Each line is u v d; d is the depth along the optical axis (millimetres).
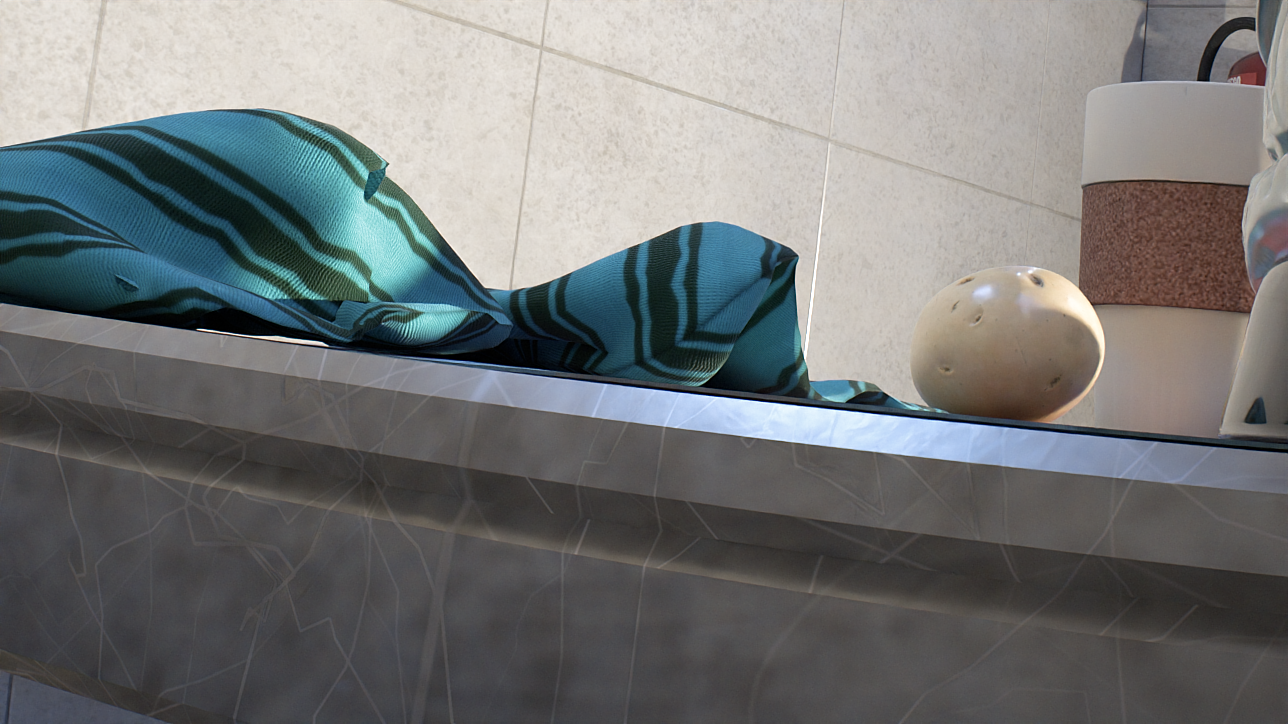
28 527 235
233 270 357
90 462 232
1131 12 2752
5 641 234
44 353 239
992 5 2445
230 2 1537
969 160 2402
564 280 405
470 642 200
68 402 236
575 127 1847
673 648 188
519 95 1789
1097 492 169
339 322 362
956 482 176
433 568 204
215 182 357
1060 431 319
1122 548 167
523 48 1793
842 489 182
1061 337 585
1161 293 645
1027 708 169
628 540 195
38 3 1401
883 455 180
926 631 175
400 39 1676
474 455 204
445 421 206
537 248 1807
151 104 1478
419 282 387
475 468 203
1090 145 681
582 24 1855
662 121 1945
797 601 182
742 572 186
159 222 352
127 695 224
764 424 189
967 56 2398
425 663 202
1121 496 168
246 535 217
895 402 481
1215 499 164
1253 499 162
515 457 201
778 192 2095
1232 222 639
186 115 366
